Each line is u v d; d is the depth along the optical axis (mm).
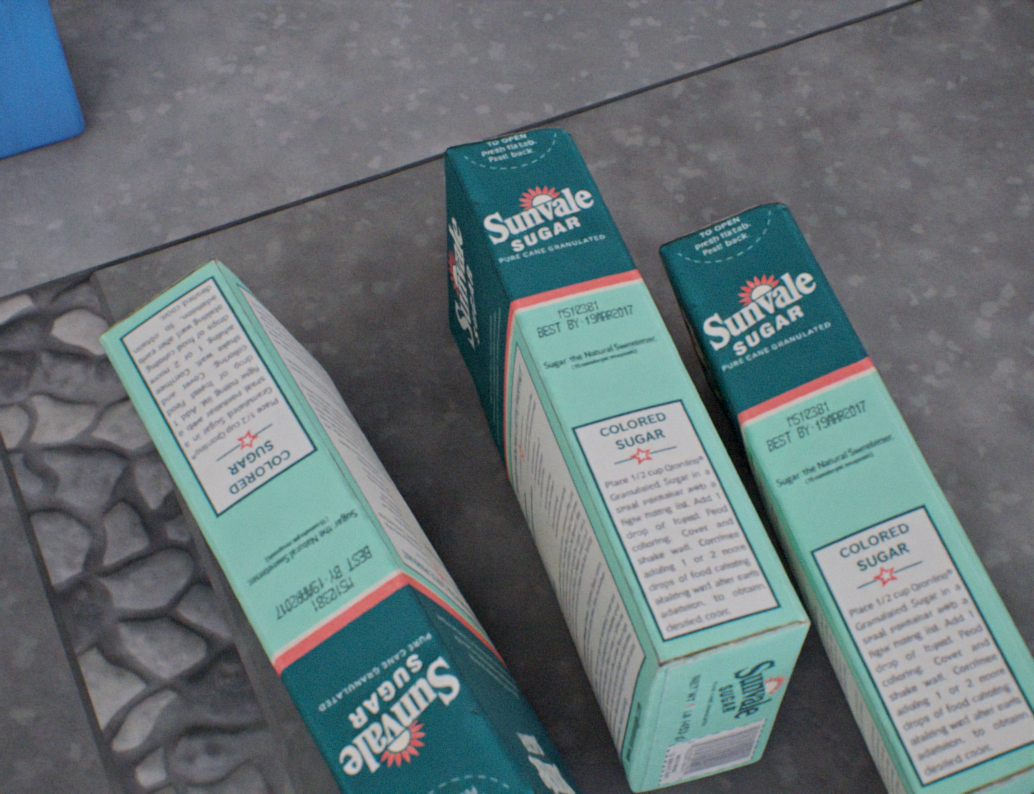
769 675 385
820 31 616
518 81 595
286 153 572
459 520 487
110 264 543
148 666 460
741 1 623
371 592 367
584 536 398
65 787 436
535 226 436
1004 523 491
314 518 379
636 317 419
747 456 423
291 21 611
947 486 498
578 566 409
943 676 361
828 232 556
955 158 578
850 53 608
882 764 380
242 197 560
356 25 611
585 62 602
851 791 440
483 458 500
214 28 608
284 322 529
